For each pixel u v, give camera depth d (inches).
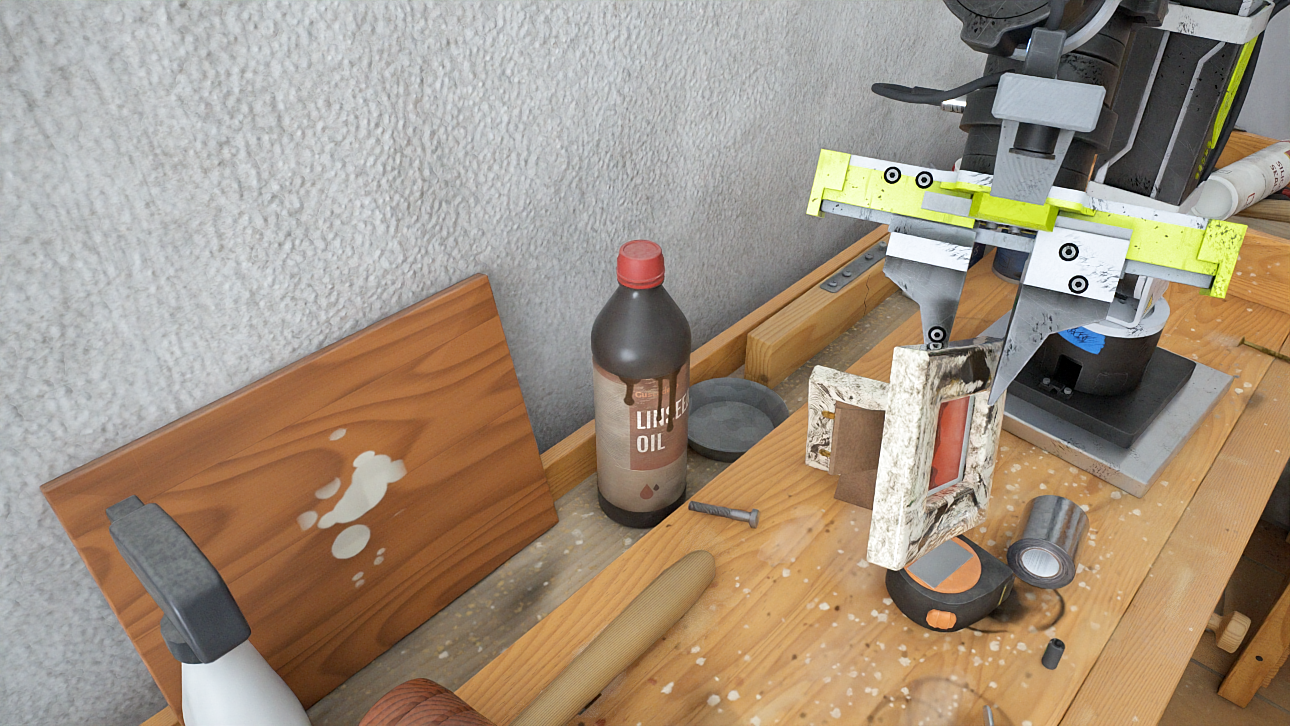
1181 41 23.75
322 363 22.51
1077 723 21.94
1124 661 23.35
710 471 31.64
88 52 16.33
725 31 29.99
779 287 40.37
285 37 18.88
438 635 26.09
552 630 24.08
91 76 16.52
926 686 22.75
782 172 36.32
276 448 22.06
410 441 24.80
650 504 28.65
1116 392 30.12
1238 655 62.99
